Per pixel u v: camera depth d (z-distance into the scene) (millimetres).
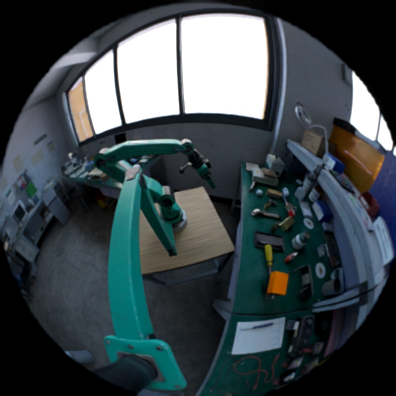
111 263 86
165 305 846
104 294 803
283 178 917
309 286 274
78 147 1680
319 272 334
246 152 1175
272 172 821
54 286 531
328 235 465
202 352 485
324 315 159
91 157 1719
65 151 1680
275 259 440
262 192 773
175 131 1199
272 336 195
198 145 1270
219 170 1441
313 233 503
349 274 209
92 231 1406
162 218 626
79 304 574
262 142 1037
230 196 1695
